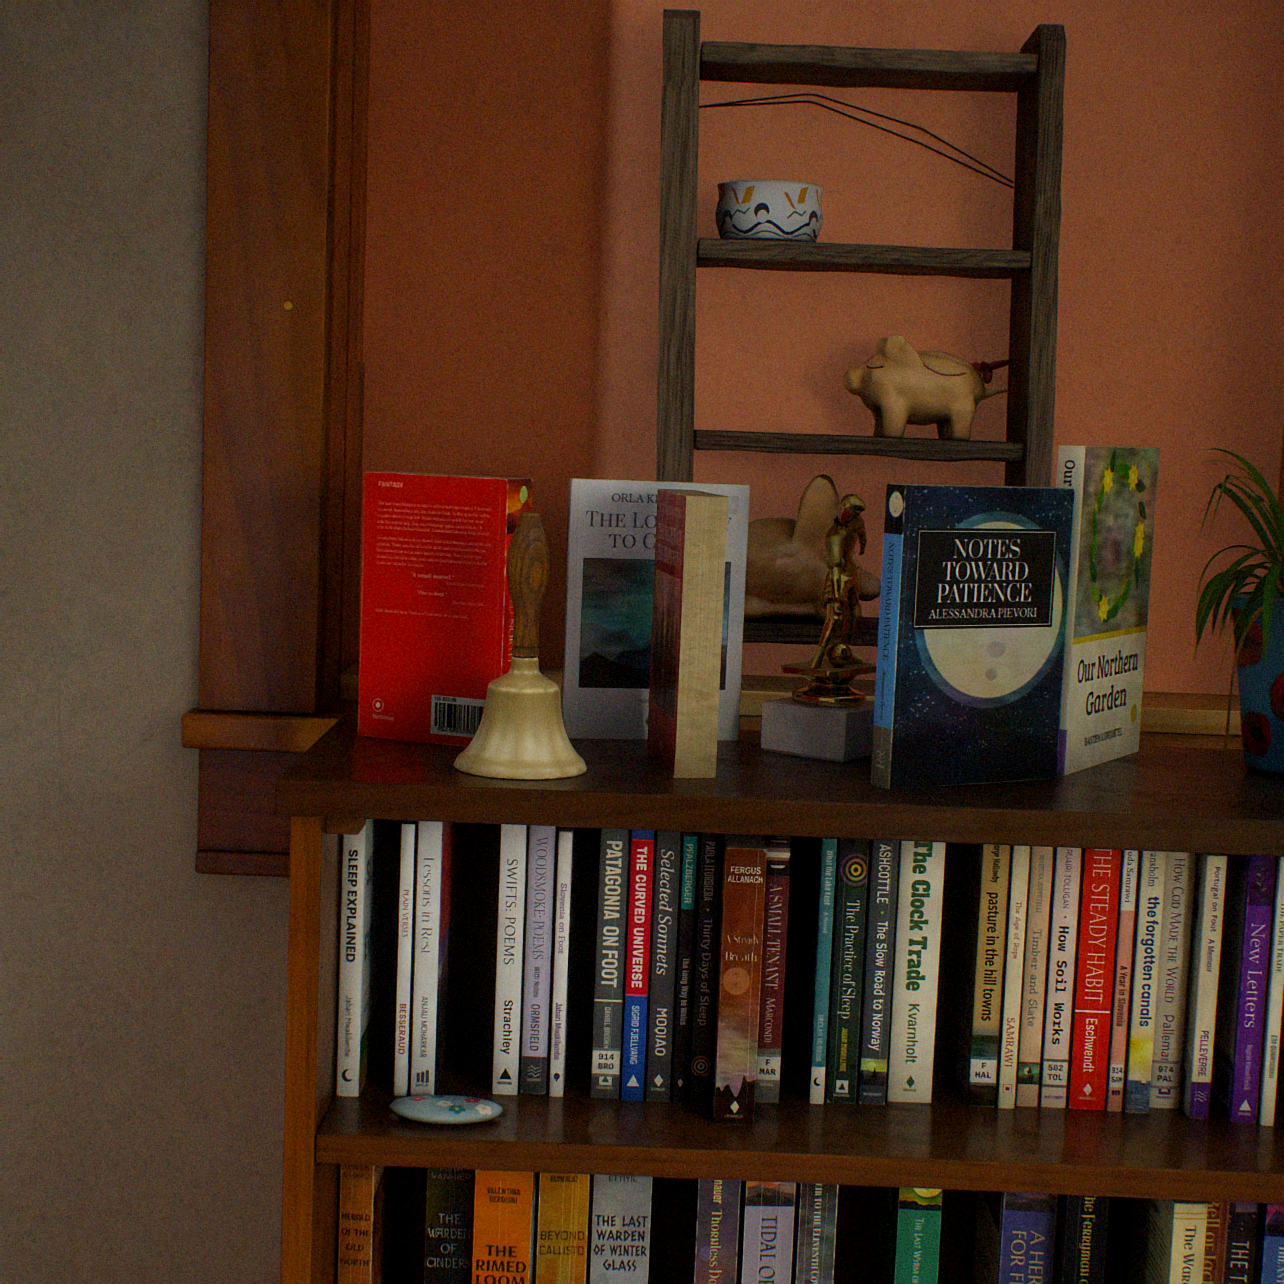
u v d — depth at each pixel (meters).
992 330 1.690
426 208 1.682
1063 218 1.680
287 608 1.527
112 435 1.534
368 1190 1.355
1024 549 1.294
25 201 1.515
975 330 1.690
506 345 1.694
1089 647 1.358
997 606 1.289
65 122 1.509
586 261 1.686
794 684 1.672
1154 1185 1.254
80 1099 1.591
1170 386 1.694
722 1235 1.374
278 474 1.516
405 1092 1.326
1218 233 1.681
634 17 1.664
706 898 1.325
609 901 1.324
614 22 1.665
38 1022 1.584
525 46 1.667
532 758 1.253
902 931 1.343
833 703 1.371
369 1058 1.371
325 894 1.252
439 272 1.688
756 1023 1.292
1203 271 1.684
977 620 1.283
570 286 1.688
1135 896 1.350
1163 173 1.675
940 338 1.691
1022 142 1.638
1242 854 1.219
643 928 1.324
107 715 1.557
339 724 1.432
